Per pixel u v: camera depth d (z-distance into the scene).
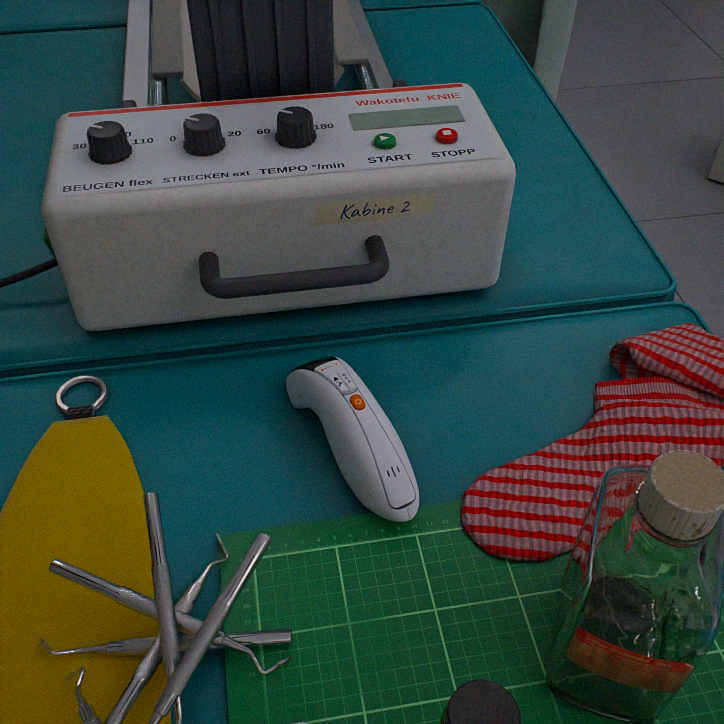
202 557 0.485
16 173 0.770
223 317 0.632
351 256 0.592
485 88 0.895
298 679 0.431
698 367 0.558
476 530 0.491
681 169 1.946
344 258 0.592
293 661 0.438
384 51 0.957
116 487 0.517
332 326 0.633
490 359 0.603
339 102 0.618
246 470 0.530
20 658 0.439
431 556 0.483
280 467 0.532
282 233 0.567
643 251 0.696
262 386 0.582
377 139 0.573
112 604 0.461
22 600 0.463
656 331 0.597
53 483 0.519
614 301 0.661
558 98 2.185
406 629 0.451
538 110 0.862
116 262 0.560
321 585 0.470
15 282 0.637
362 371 0.593
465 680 0.431
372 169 0.555
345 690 0.427
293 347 0.616
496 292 0.656
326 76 0.652
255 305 0.610
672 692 0.379
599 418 0.545
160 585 0.424
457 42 0.975
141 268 0.567
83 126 0.590
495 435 0.552
